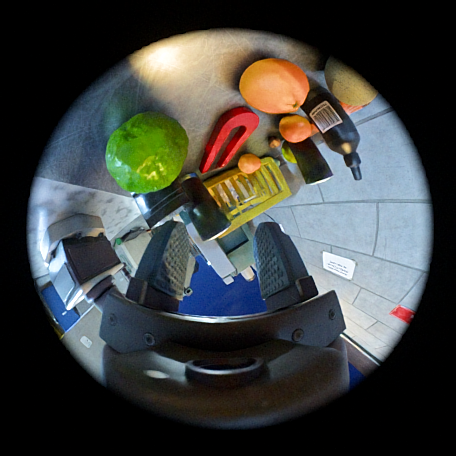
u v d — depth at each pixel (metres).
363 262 0.172
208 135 0.099
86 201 0.074
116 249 1.755
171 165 0.050
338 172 0.178
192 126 0.070
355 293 0.206
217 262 0.875
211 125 0.081
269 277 0.054
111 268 0.153
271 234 0.056
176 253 0.057
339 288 0.330
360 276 0.185
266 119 0.095
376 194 0.080
